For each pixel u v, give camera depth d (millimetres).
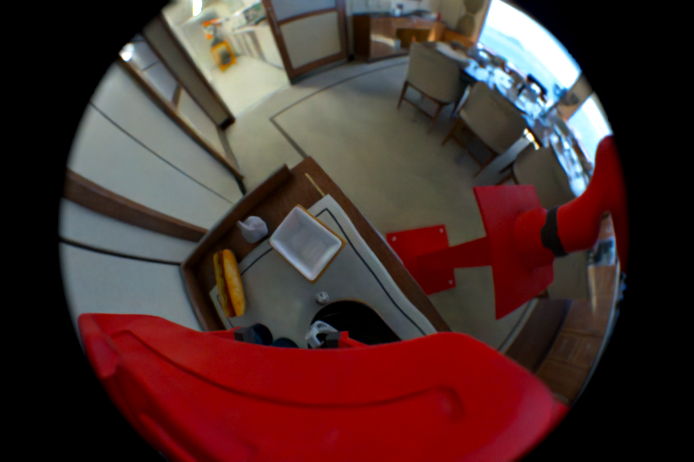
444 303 1076
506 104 525
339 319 247
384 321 265
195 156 720
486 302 1031
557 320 789
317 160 1398
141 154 267
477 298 1050
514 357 837
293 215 310
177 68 572
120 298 104
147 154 301
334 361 52
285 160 1428
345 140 1426
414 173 1310
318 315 275
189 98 854
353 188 1315
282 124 1548
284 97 1679
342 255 333
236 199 1060
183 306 261
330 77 1719
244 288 331
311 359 54
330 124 1488
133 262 170
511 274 284
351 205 354
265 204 370
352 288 318
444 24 1139
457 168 1297
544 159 499
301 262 300
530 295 262
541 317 872
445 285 1093
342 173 1351
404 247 1178
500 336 934
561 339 563
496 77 680
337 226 346
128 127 184
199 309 289
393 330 268
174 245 333
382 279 317
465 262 573
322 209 356
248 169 1449
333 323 247
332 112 1529
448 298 1081
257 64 2159
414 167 1322
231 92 1937
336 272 327
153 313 169
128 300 122
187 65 634
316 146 1434
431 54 669
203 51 2040
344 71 1743
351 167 1358
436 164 1317
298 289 324
